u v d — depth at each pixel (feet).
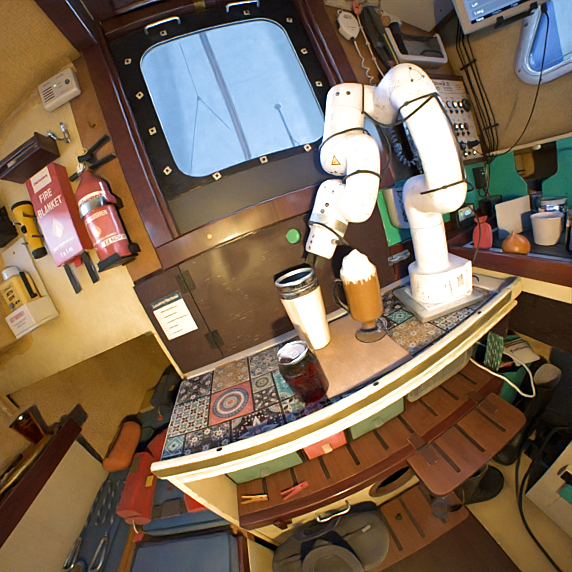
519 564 0.852
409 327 1.371
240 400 1.338
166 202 1.602
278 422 1.073
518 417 1.044
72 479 1.552
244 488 1.498
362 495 1.425
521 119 1.334
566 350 1.037
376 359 1.223
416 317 1.432
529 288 1.115
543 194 1.446
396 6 1.194
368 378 1.114
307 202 1.685
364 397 0.981
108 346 1.726
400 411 1.655
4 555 0.668
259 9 1.242
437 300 1.369
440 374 1.661
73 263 1.479
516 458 1.602
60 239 1.274
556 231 1.054
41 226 1.203
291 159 1.744
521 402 2.136
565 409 1.586
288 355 1.089
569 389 1.629
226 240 1.645
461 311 1.246
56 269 1.449
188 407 1.412
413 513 1.332
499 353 1.560
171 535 1.394
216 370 1.782
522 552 0.908
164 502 1.557
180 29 1.189
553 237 1.087
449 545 1.270
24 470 1.101
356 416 1.080
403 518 1.331
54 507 1.201
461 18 0.818
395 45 1.323
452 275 1.271
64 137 1.152
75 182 1.315
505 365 1.874
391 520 1.360
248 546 1.237
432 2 1.073
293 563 0.987
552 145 1.487
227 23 1.249
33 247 1.217
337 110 1.074
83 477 1.692
